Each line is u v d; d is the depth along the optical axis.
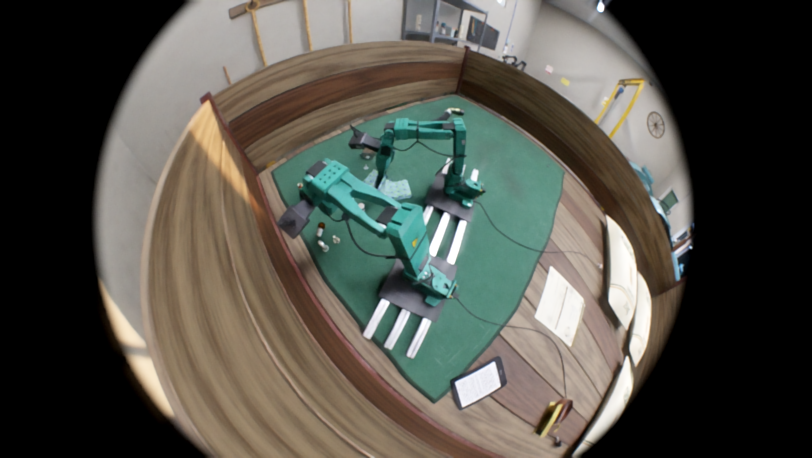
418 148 0.696
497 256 0.470
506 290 0.417
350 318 0.379
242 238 0.227
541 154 0.796
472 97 1.041
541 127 0.771
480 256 0.470
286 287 0.287
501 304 0.397
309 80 0.478
